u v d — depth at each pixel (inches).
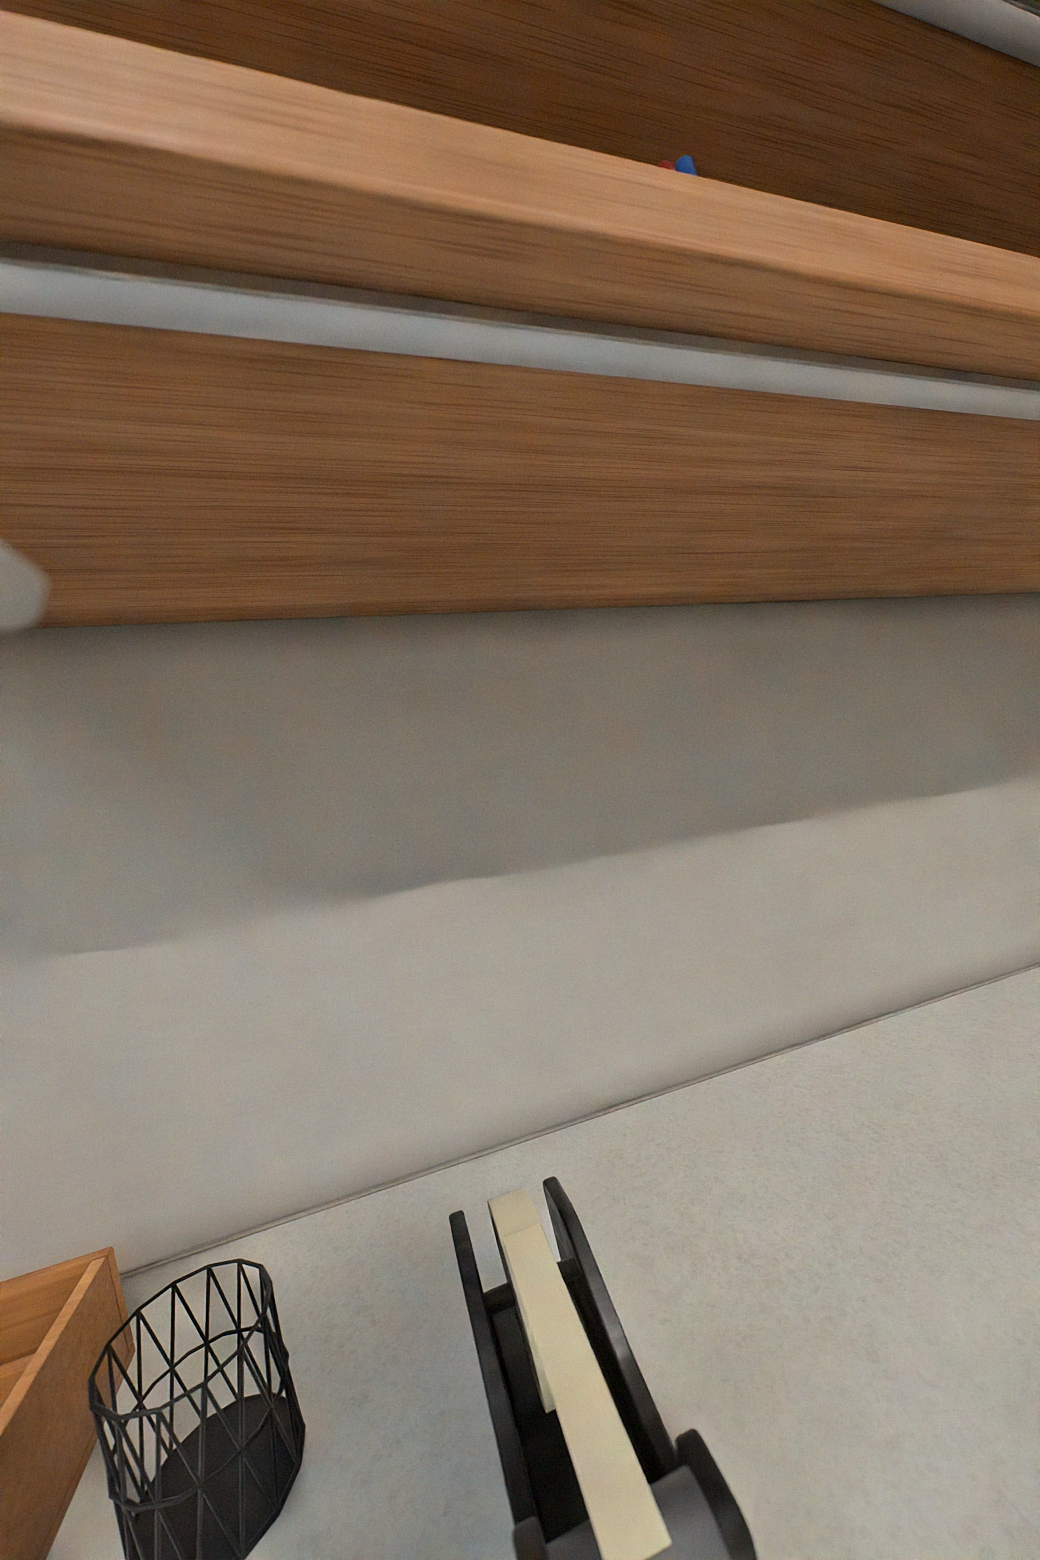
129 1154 15.33
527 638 20.28
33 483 9.72
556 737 20.24
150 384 7.97
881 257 8.07
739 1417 9.76
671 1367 10.74
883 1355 10.43
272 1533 9.06
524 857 19.44
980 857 25.83
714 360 8.66
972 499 15.93
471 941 18.62
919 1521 8.16
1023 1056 19.16
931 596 26.56
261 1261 14.79
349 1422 10.56
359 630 18.55
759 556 18.07
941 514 16.70
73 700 15.99
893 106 13.72
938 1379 9.92
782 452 12.07
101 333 7.08
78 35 5.15
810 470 13.01
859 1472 8.80
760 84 12.89
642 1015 20.15
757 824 22.41
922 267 8.32
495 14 11.13
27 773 15.50
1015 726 27.38
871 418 11.27
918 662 25.89
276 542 12.90
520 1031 18.81
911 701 25.52
